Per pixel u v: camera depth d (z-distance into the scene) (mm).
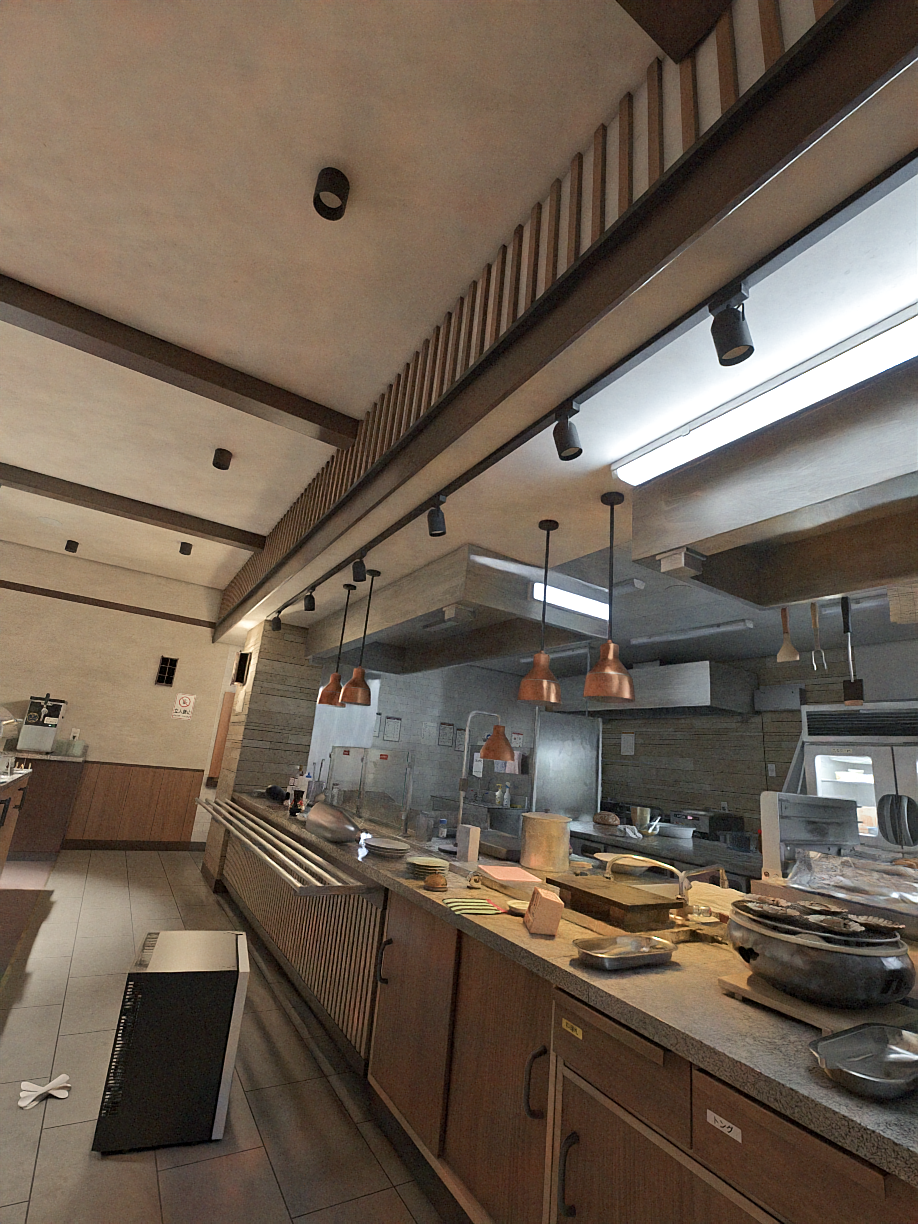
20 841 4633
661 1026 981
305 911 2683
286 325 2291
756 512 1642
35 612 5481
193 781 5953
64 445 3460
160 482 3847
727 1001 1099
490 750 2663
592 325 1320
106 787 5533
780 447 1620
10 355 2642
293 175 1678
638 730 7074
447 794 7536
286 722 4876
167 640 6066
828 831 1624
